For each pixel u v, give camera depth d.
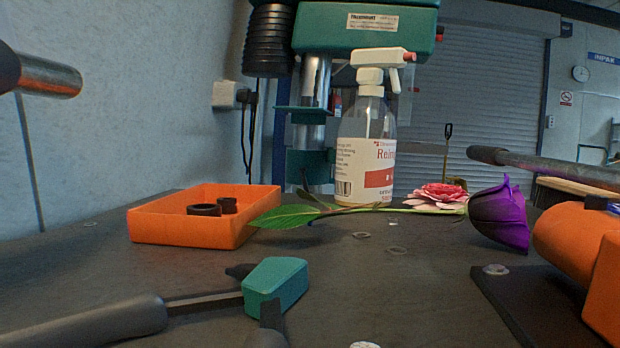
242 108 0.862
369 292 0.249
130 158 0.497
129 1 0.411
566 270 0.238
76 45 0.341
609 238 0.181
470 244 0.384
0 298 0.164
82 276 0.203
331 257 0.314
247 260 0.286
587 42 5.014
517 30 4.625
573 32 4.950
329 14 0.835
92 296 0.179
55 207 0.336
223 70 0.849
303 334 0.185
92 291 0.185
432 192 0.532
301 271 0.229
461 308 0.234
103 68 0.390
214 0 0.679
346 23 0.847
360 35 0.860
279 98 1.290
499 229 0.352
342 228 0.413
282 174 1.355
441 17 4.341
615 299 0.169
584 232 0.224
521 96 5.016
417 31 0.878
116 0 0.388
